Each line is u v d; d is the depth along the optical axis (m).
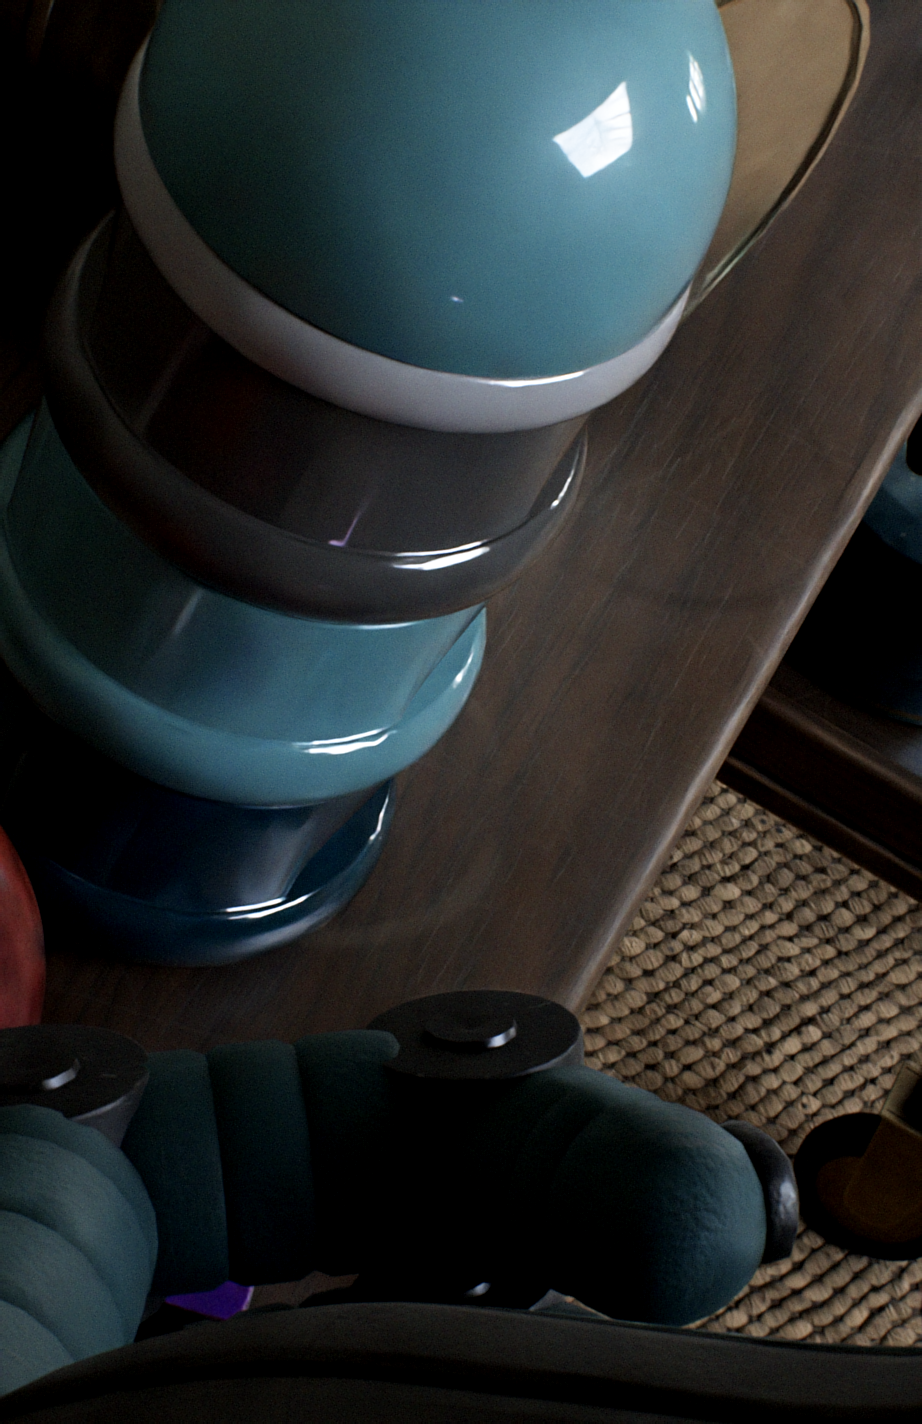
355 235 0.402
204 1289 0.196
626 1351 0.138
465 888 0.539
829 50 0.564
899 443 0.639
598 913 0.545
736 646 0.590
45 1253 0.176
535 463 0.442
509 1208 0.190
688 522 0.605
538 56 0.398
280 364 0.416
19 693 0.483
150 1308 0.196
